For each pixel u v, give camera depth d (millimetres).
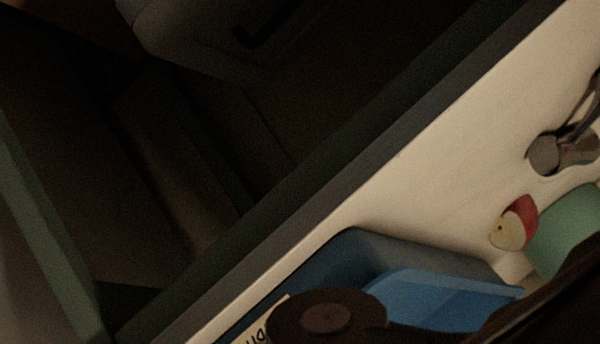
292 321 134
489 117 768
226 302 769
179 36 1055
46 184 1203
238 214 1503
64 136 1344
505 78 726
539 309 92
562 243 1049
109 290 910
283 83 1506
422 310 1086
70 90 1477
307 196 782
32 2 1303
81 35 1414
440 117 716
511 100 766
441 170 797
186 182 1556
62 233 905
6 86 1307
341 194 740
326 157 780
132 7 1060
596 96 831
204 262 815
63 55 1556
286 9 1074
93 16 1397
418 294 1026
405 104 757
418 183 791
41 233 895
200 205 1537
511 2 731
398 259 796
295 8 1075
